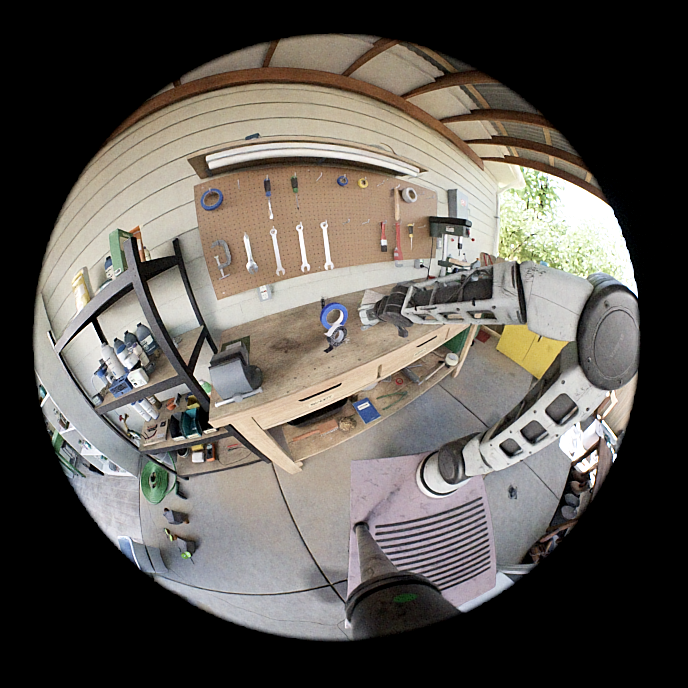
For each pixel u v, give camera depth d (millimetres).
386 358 622
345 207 842
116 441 469
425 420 1208
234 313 920
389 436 1151
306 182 677
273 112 344
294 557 416
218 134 313
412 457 510
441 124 564
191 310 770
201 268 705
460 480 251
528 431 125
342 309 745
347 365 583
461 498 315
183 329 788
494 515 366
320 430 991
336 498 796
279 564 352
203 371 968
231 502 694
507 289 132
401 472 470
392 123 576
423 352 858
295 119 430
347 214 870
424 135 686
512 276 124
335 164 709
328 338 640
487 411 1103
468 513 254
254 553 389
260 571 269
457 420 1131
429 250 1294
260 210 666
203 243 609
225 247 646
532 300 103
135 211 299
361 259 1065
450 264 1175
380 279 1286
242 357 443
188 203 488
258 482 871
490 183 1282
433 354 1541
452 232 970
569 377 62
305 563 383
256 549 421
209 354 941
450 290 237
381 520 331
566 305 62
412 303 315
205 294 781
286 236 799
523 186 975
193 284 714
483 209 1472
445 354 1516
